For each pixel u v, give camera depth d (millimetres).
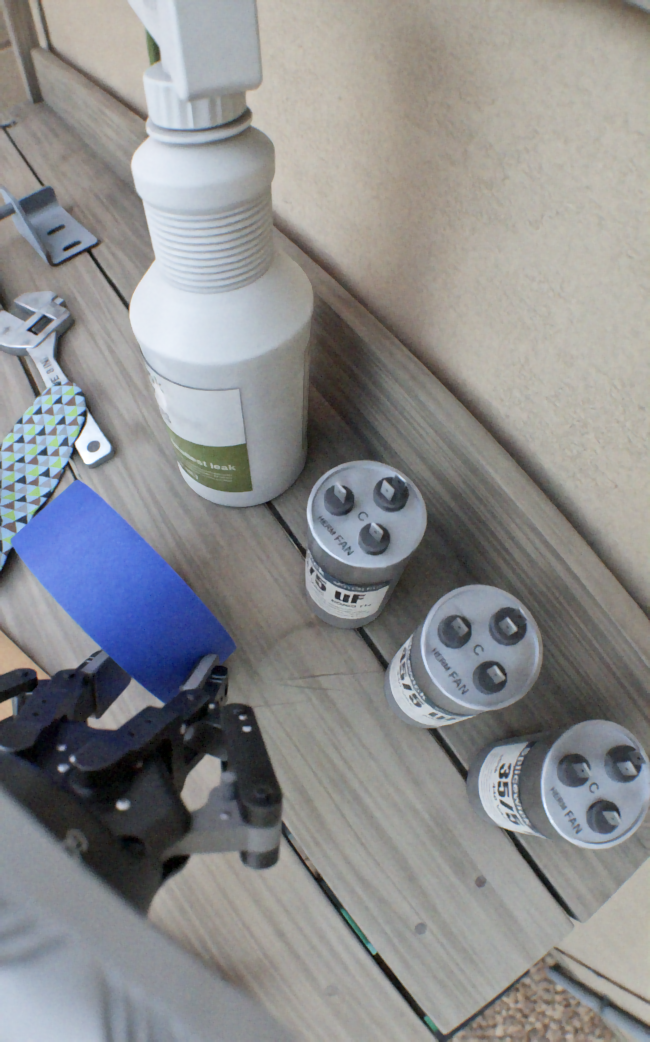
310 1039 218
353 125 243
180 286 207
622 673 242
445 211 231
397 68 196
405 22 175
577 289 196
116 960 50
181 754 174
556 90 148
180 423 271
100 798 130
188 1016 51
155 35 122
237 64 119
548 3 125
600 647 249
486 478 265
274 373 242
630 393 201
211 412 253
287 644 311
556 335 220
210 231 180
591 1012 840
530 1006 853
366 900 252
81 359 396
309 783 278
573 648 271
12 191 510
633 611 232
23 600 313
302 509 347
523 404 264
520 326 235
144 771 145
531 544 260
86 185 510
